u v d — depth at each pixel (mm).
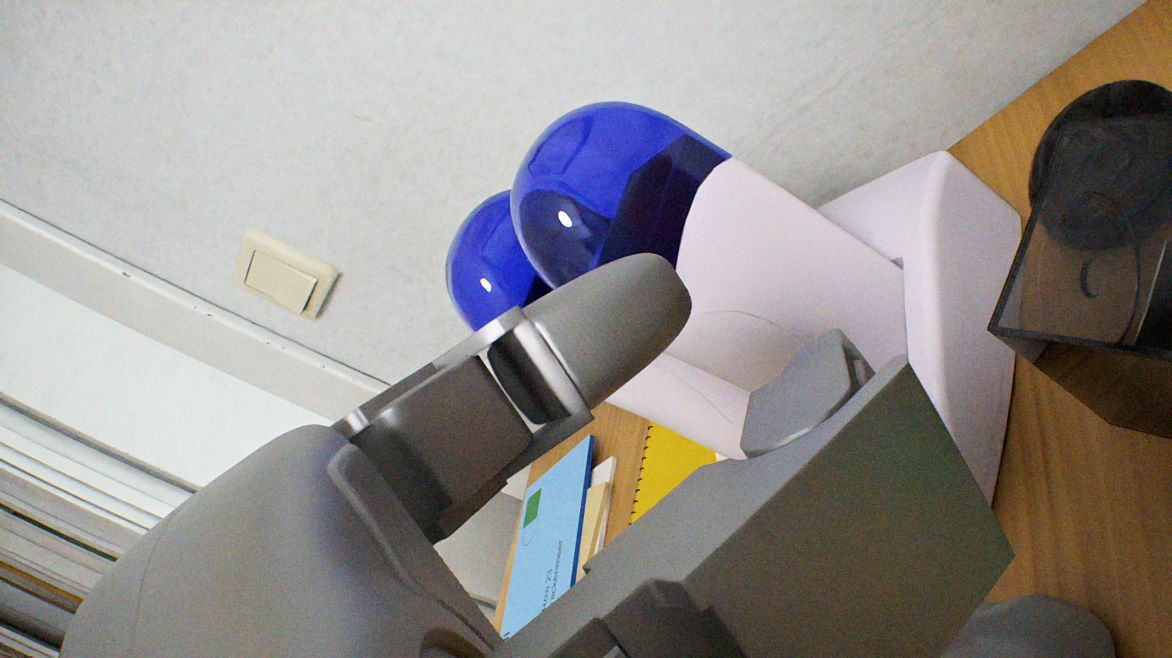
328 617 59
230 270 626
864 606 69
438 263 579
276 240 582
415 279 599
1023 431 286
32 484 1266
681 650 67
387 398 128
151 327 697
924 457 76
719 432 349
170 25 421
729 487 76
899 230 304
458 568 1622
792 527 67
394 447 124
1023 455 281
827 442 71
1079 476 254
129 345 1425
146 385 1415
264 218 564
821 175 456
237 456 1465
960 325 287
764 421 89
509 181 500
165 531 74
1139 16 303
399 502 106
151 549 71
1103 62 317
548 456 726
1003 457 289
